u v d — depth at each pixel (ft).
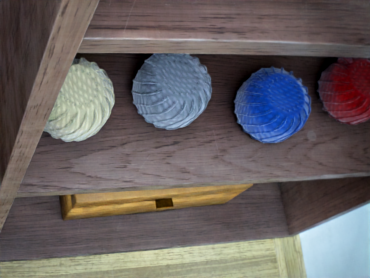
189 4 1.239
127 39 1.185
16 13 1.428
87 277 3.504
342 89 2.357
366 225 3.046
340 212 3.083
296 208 3.486
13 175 1.797
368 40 1.321
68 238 3.284
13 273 3.422
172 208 3.431
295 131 2.309
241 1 1.272
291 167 2.400
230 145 2.369
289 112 2.233
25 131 1.474
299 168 2.406
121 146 2.270
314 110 2.507
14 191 1.960
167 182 2.266
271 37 1.260
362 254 3.082
